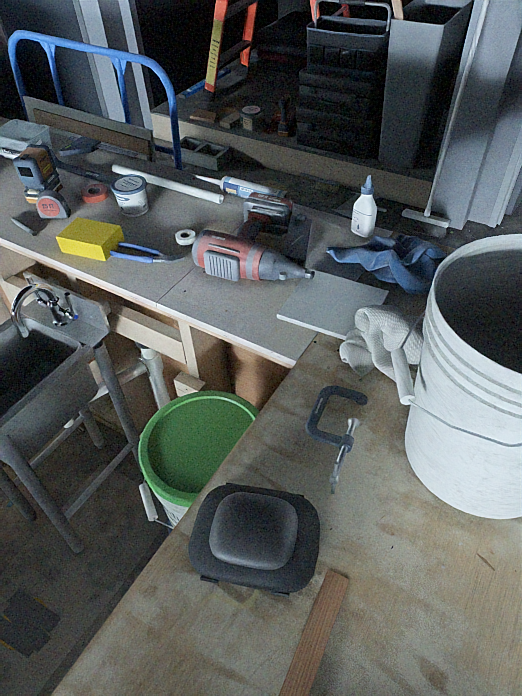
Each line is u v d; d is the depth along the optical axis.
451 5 2.954
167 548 0.857
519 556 0.831
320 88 3.123
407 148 3.102
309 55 3.046
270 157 3.587
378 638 0.758
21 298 1.356
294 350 1.151
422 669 0.731
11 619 1.688
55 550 1.835
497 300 0.879
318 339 1.172
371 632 0.763
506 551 0.837
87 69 3.818
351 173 3.336
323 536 0.862
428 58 2.727
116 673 0.740
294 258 1.305
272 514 0.827
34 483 1.464
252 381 1.622
